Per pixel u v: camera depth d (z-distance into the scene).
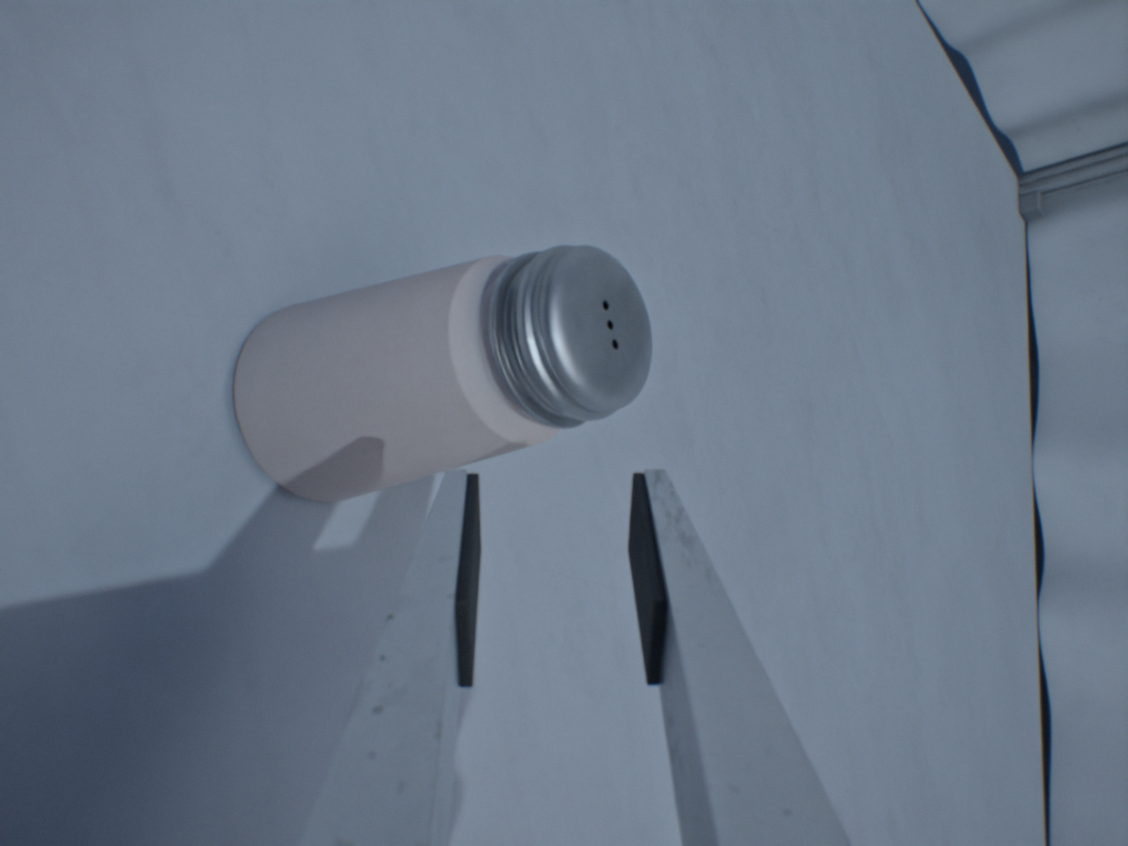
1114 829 0.689
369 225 0.307
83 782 0.219
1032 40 0.824
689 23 0.484
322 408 0.236
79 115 0.241
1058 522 0.807
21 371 0.222
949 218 0.752
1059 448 0.816
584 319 0.203
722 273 0.472
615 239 0.408
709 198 0.474
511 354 0.205
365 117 0.312
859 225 0.613
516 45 0.377
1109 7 0.783
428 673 0.120
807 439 0.515
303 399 0.239
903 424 0.619
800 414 0.513
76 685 0.221
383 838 0.100
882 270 0.631
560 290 0.200
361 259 0.302
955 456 0.682
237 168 0.273
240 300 0.268
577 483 0.365
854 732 0.505
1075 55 0.821
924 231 0.704
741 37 0.526
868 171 0.638
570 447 0.365
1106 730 0.728
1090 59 0.819
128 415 0.239
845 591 0.521
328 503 0.280
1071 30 0.808
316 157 0.295
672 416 0.421
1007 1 0.767
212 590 0.249
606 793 0.352
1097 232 0.881
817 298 0.550
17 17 0.234
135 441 0.240
